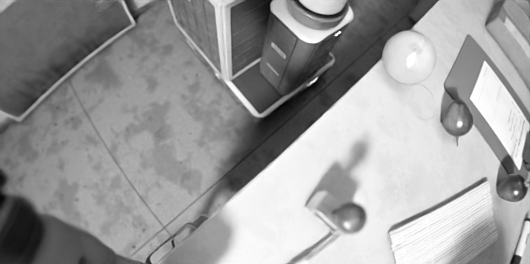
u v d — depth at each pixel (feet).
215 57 3.162
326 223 0.826
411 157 1.032
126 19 3.946
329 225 0.820
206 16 2.414
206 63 3.882
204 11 2.349
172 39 4.305
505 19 1.560
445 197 1.001
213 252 0.827
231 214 0.874
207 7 2.226
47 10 2.518
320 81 4.436
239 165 3.840
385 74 1.137
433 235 0.913
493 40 1.432
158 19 4.398
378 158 1.009
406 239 0.891
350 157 0.993
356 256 0.882
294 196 0.922
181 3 2.793
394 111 1.085
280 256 0.852
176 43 4.291
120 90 3.911
